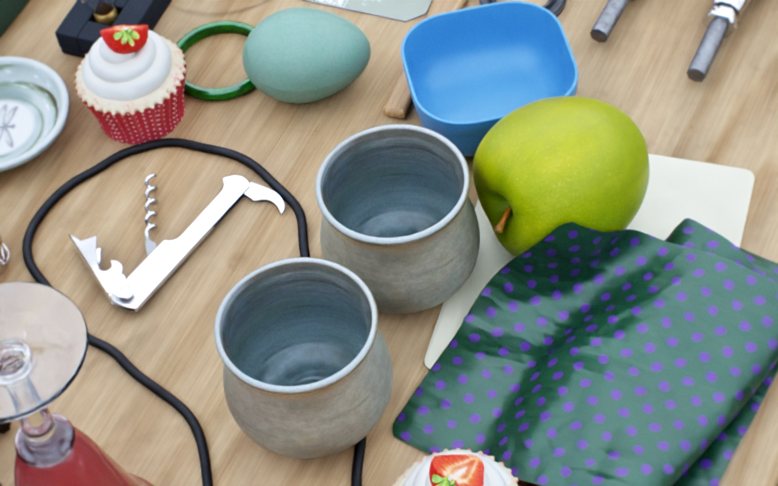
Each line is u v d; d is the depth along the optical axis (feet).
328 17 3.455
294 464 3.026
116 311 3.268
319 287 2.987
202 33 3.683
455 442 3.012
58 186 3.475
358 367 2.842
